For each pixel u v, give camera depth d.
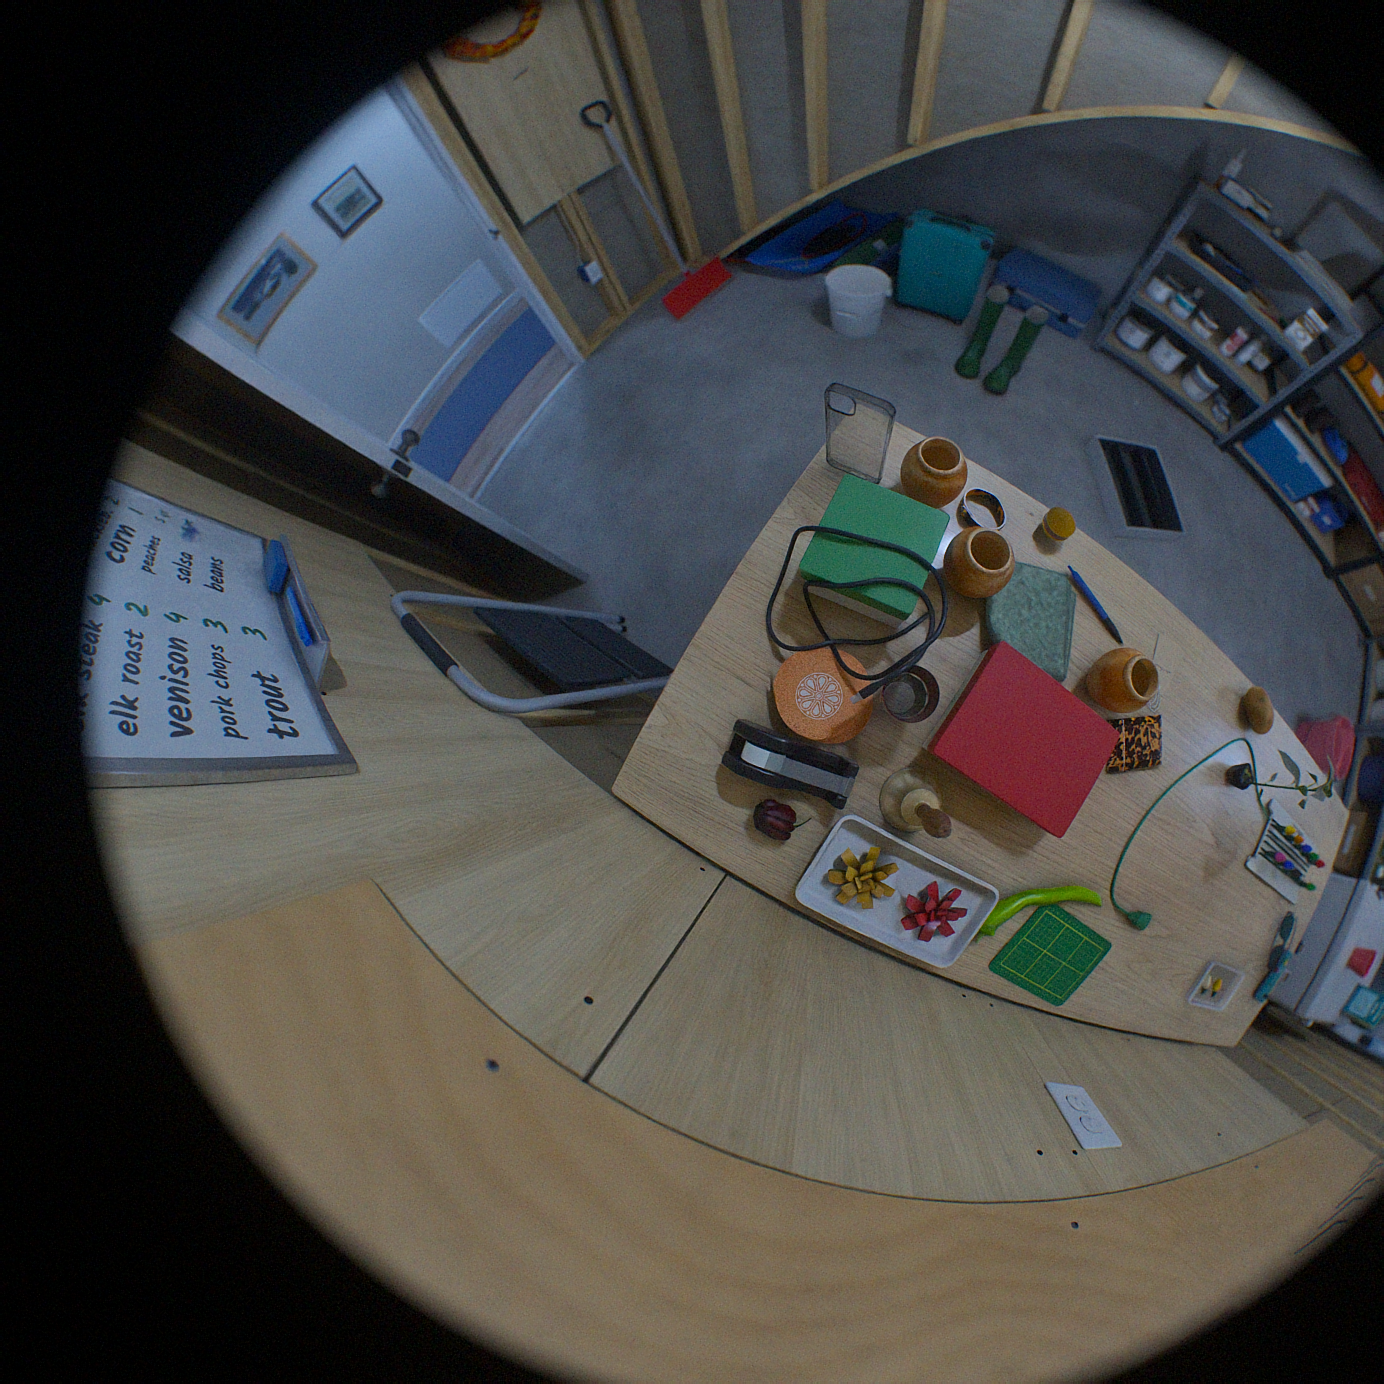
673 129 0.663
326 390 0.786
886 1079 0.262
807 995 0.348
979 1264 0.069
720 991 0.295
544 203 0.656
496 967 0.177
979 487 0.541
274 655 0.169
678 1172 0.106
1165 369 1.392
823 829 0.508
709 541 1.443
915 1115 0.224
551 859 0.324
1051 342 1.528
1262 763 0.508
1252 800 0.504
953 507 0.539
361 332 0.767
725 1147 0.143
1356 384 0.534
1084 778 0.442
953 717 0.450
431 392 1.525
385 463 0.476
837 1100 0.220
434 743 0.331
